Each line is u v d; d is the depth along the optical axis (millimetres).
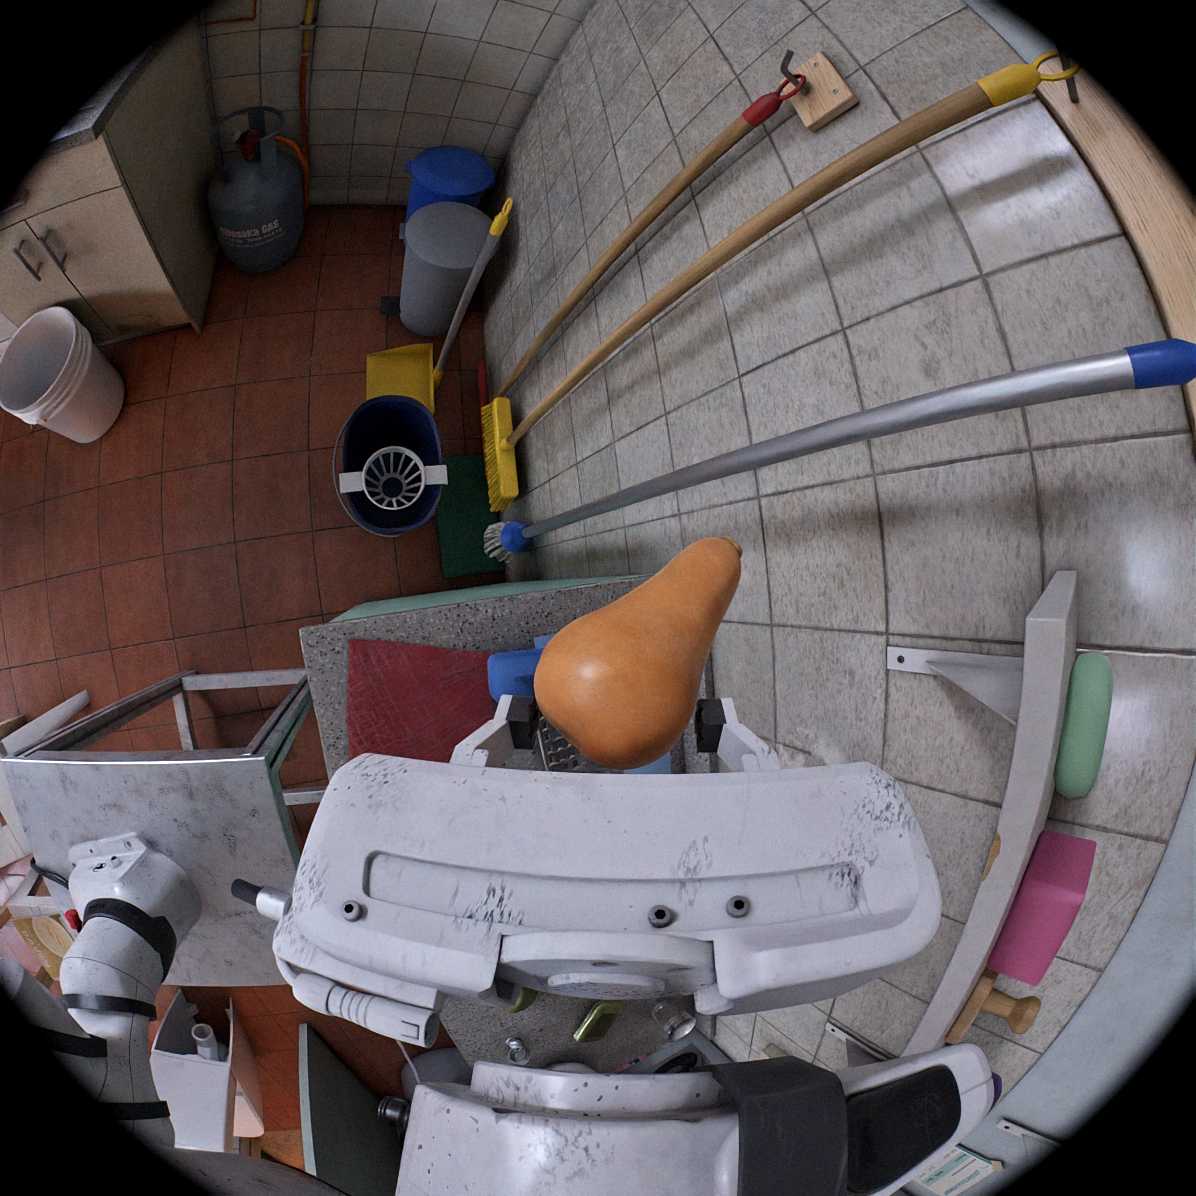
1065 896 119
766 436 457
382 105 668
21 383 405
